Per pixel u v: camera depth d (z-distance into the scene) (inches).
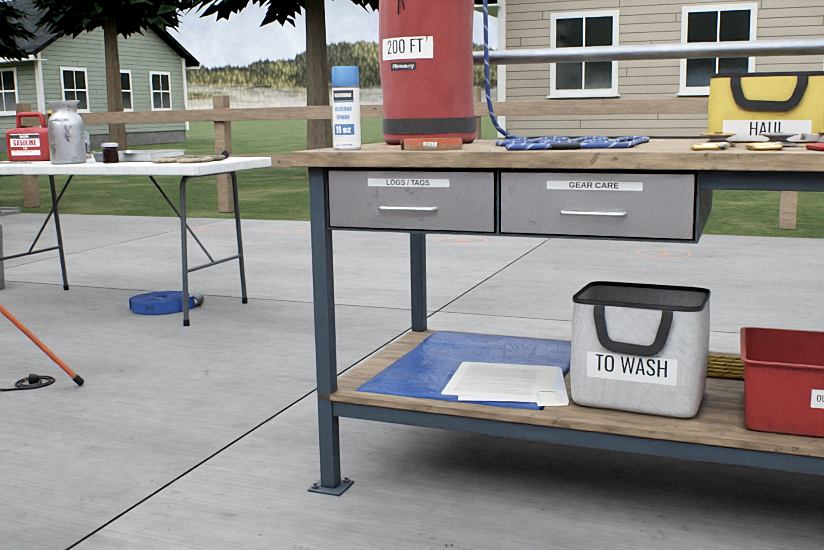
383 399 82.83
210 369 128.91
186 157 160.64
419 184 77.52
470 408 79.86
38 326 157.78
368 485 87.77
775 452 70.17
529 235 74.81
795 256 215.77
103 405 113.60
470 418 79.80
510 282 189.47
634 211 70.93
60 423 107.12
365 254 230.52
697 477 87.99
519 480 88.25
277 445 98.83
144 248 249.30
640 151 69.22
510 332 146.98
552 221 73.64
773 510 80.36
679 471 89.55
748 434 72.09
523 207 74.36
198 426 105.31
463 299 173.33
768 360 81.82
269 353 136.94
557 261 214.45
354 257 226.10
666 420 75.76
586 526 78.19
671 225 70.03
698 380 75.28
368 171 79.16
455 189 76.36
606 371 77.60
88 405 113.69
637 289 84.26
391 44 89.19
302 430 103.38
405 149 78.63
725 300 168.06
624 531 77.09
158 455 96.47
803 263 206.00
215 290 187.11
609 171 93.93
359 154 77.69
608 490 85.48
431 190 77.21
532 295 175.83
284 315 162.58
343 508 82.75
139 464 94.04
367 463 93.29
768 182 66.71
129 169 151.79
